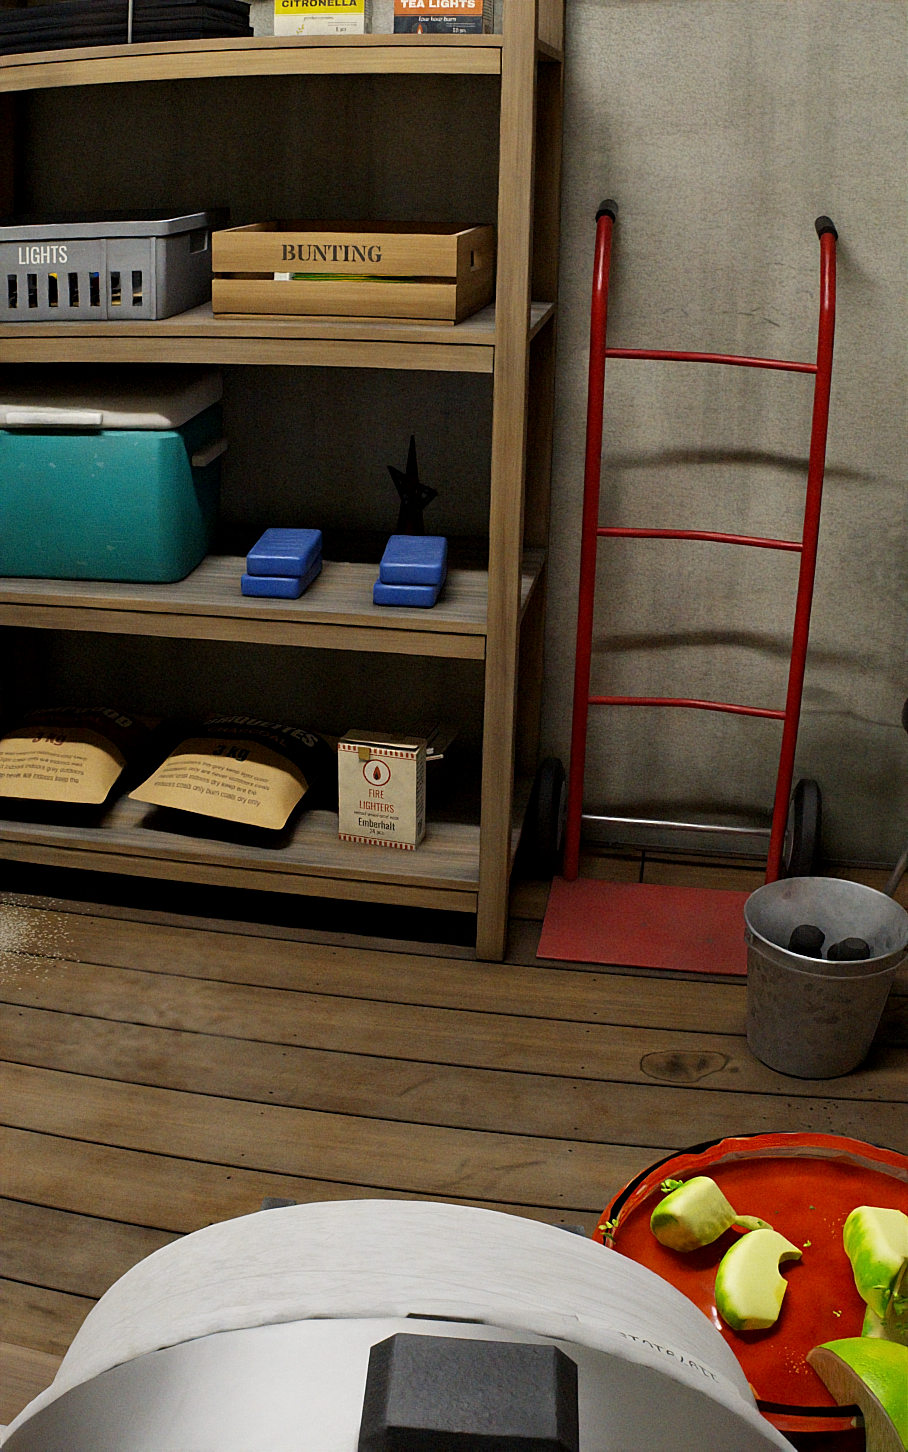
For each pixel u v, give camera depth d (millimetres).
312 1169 1889
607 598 2608
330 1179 1874
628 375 2457
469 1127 1984
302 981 2315
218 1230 147
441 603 2255
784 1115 2007
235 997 2265
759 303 2375
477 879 2341
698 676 2634
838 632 2561
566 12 2241
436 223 2294
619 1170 1899
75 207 2492
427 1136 1962
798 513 2496
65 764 2469
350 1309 100
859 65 2192
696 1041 2179
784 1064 2085
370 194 2410
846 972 1982
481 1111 2018
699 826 2602
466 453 2553
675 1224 323
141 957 2362
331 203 2425
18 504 2289
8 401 2225
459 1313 100
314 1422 84
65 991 2258
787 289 2358
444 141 2357
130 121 2419
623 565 2582
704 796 2717
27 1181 1829
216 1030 2180
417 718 2653
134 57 1941
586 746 2718
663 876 2656
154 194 2463
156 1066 2088
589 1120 2001
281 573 2245
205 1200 1821
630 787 2734
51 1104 1988
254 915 2500
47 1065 2073
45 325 2110
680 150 2300
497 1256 137
